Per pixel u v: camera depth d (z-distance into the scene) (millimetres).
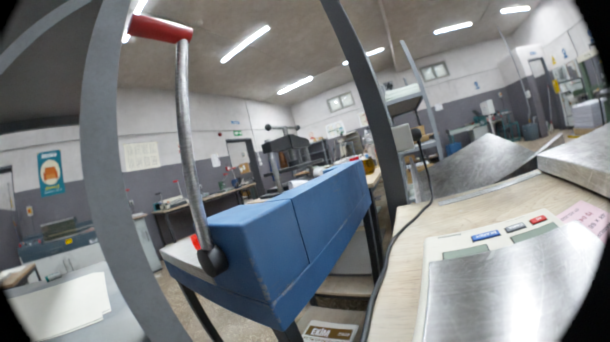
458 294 92
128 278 97
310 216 336
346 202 495
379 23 3053
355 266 1204
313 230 333
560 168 143
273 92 5759
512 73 2882
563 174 133
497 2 1708
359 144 6335
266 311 215
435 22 2951
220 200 4143
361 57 508
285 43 3321
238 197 4600
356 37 504
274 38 3071
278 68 4298
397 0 2067
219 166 4343
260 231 232
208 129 4285
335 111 6828
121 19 116
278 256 246
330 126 6969
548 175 193
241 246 215
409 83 5340
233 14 2178
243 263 219
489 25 2673
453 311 80
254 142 5536
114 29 111
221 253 229
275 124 6597
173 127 3514
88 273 211
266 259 227
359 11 2644
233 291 248
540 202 157
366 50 4199
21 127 134
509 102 3522
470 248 151
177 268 371
